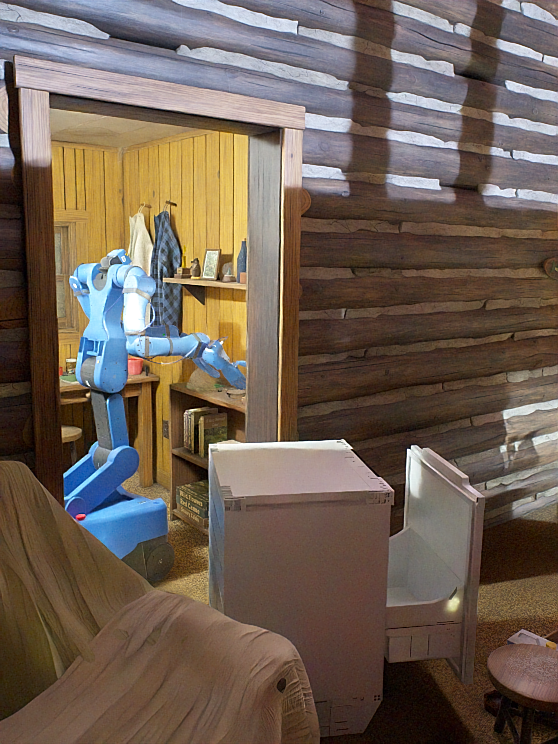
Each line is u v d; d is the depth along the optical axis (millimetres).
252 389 2977
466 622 2260
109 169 4567
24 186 2097
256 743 1538
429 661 2659
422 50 3111
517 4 3487
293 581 2123
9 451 2233
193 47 2446
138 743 1477
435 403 3499
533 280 3896
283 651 1670
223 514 2060
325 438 3067
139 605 1802
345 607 2169
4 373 2180
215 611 1770
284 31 2655
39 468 2248
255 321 2913
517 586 3270
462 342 3621
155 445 4621
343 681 2212
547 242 3935
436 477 2471
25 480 1787
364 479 2233
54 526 1780
